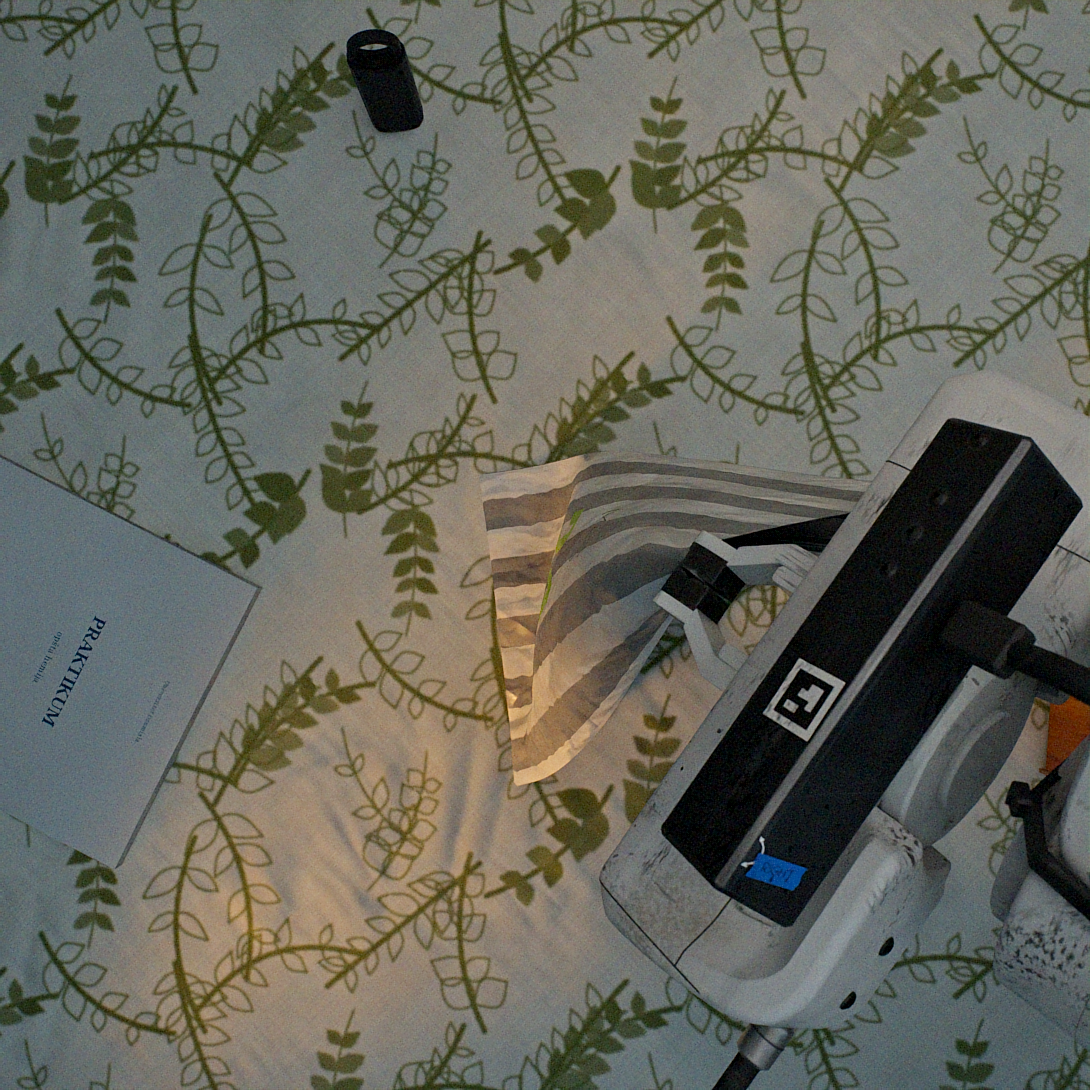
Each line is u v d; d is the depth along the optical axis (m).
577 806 0.721
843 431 0.727
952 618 0.241
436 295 0.733
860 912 0.268
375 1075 0.716
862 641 0.241
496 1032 0.716
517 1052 0.716
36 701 0.714
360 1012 0.717
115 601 0.716
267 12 0.741
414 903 0.719
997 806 0.718
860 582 0.251
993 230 0.731
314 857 0.721
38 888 0.722
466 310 0.733
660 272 0.732
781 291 0.731
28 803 0.712
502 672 0.724
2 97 0.741
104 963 0.720
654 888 0.307
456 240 0.734
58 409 0.733
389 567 0.727
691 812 0.251
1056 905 0.236
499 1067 0.715
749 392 0.729
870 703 0.240
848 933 0.268
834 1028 0.714
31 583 0.716
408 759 0.723
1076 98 0.734
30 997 0.720
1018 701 0.298
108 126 0.739
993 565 0.244
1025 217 0.731
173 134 0.739
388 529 0.728
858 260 0.731
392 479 0.729
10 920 0.722
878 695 0.240
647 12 0.739
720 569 0.347
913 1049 0.713
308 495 0.729
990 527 0.240
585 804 0.721
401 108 0.703
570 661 0.502
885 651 0.237
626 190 0.735
